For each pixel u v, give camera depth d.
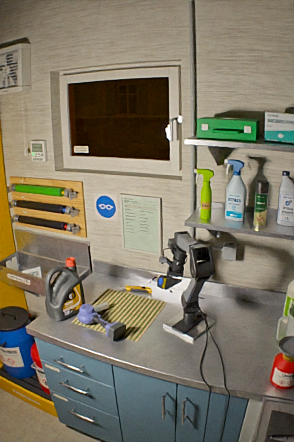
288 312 1.587
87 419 1.694
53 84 1.954
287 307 1.588
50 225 2.129
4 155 2.240
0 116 2.155
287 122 1.350
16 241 2.400
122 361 1.419
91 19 1.697
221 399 1.324
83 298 1.753
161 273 1.986
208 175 1.560
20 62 1.856
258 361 1.379
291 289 1.553
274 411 1.094
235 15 1.422
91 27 1.714
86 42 1.754
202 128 1.466
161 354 1.459
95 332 1.607
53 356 1.667
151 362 1.411
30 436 1.872
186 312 1.606
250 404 1.278
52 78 1.935
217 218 1.624
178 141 1.793
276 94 1.479
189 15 1.482
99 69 1.875
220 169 1.701
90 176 2.010
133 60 1.691
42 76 1.930
